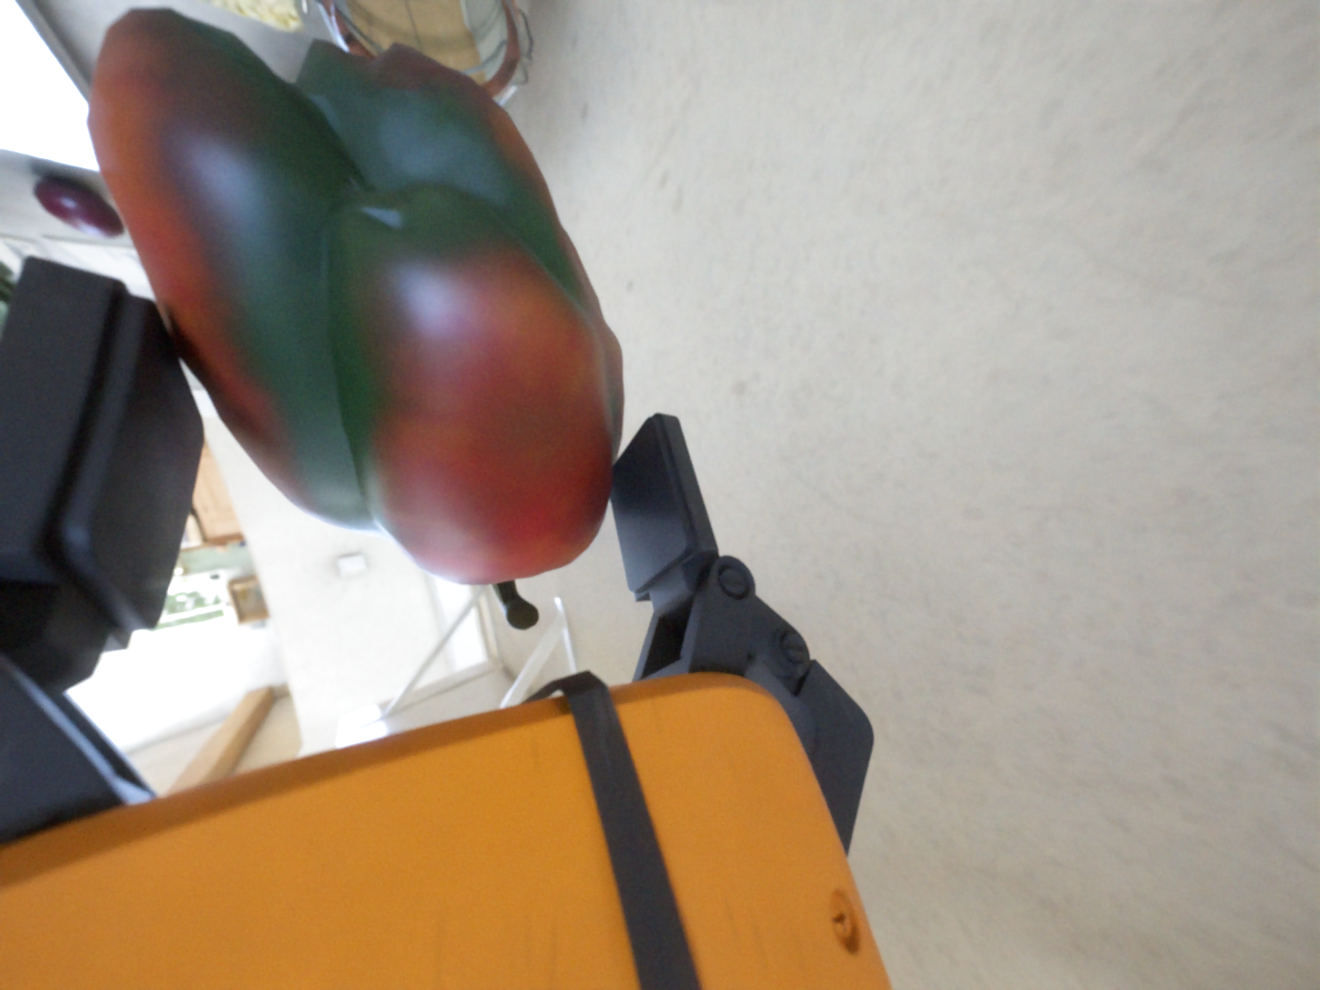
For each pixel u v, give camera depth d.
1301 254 0.153
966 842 0.267
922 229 0.215
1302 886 0.184
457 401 0.074
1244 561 0.170
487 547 0.095
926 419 0.226
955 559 0.230
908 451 0.235
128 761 0.070
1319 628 0.164
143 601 0.073
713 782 0.069
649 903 0.056
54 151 0.486
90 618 0.067
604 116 0.382
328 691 2.255
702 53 0.295
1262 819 0.185
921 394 0.226
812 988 0.063
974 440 0.213
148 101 0.063
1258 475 0.164
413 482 0.083
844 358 0.252
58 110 0.452
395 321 0.067
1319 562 0.161
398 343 0.069
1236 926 0.199
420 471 0.082
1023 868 0.248
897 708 0.277
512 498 0.088
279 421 0.082
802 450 0.287
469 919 0.050
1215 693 0.182
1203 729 0.187
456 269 0.067
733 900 0.062
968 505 0.220
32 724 0.051
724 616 0.095
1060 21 0.180
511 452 0.082
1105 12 0.173
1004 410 0.203
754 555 0.344
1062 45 0.180
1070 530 0.196
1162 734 0.195
